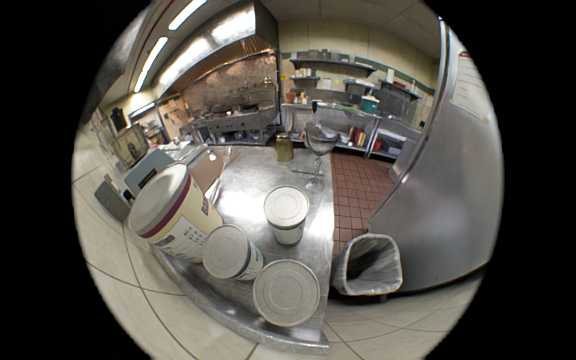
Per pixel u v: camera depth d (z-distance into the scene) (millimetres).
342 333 99
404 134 1378
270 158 474
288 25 1067
